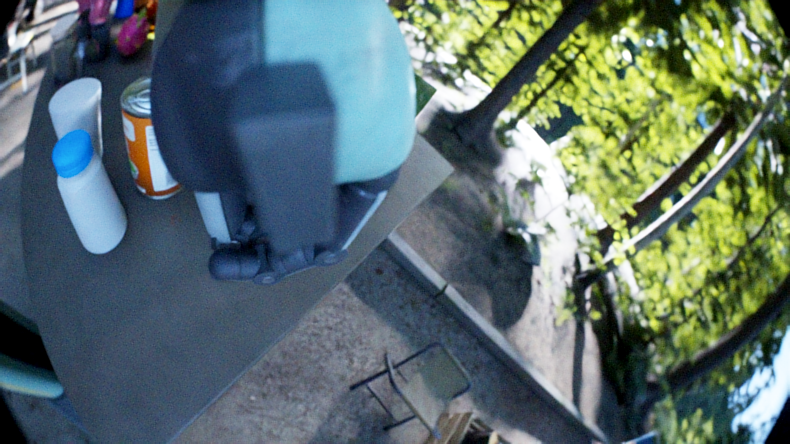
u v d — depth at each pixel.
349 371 1.047
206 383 0.133
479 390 1.350
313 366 0.971
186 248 0.186
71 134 0.063
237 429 0.609
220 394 0.135
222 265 0.092
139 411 0.079
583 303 3.085
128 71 0.214
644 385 1.735
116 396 0.071
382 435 0.901
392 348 1.250
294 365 0.927
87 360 0.066
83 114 0.080
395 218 0.390
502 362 1.610
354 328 1.208
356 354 1.123
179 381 0.119
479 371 1.451
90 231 0.099
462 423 0.933
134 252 0.146
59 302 0.064
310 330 1.074
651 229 2.409
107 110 0.169
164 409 0.096
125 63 0.214
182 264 0.176
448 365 0.921
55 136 0.092
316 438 0.755
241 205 0.097
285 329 0.204
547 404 1.568
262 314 0.200
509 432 1.219
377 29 0.051
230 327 0.175
